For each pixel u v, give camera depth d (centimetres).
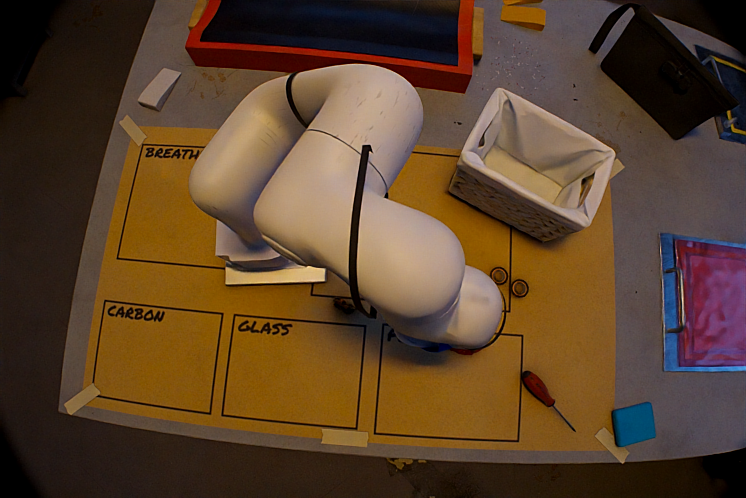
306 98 33.8
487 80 75.4
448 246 23.4
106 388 61.5
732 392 65.4
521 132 62.3
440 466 145.0
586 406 64.1
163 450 141.7
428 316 24.9
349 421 62.4
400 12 73.5
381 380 63.8
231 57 70.4
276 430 61.6
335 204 23.7
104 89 170.1
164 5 76.7
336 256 23.4
